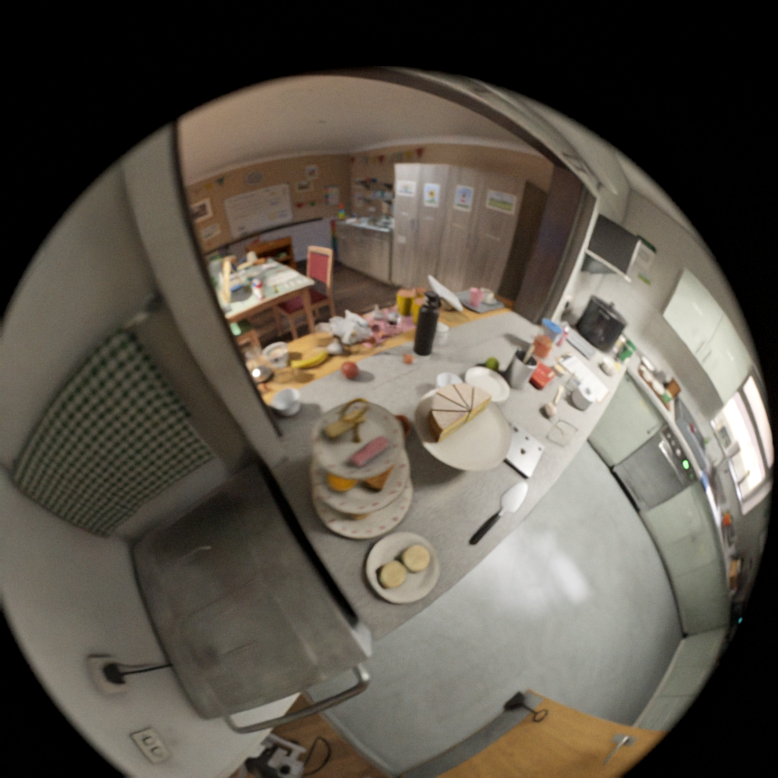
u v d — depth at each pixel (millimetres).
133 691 187
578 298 1171
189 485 608
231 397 418
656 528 1212
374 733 867
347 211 2964
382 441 413
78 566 262
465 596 1289
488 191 1048
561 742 332
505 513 613
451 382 791
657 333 882
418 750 781
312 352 908
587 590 1215
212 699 338
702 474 639
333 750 782
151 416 324
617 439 1451
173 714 237
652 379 1030
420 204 1663
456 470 673
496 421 651
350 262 3297
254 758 521
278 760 574
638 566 1218
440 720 900
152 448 366
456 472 670
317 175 2037
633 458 1334
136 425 308
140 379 263
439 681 1042
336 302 2772
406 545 575
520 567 1350
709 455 678
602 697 700
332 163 1889
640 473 1298
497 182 905
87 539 341
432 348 856
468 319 1051
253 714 503
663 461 1031
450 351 918
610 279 1024
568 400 824
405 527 601
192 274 205
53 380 142
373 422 450
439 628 1205
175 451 415
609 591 1176
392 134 956
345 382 824
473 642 1150
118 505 365
